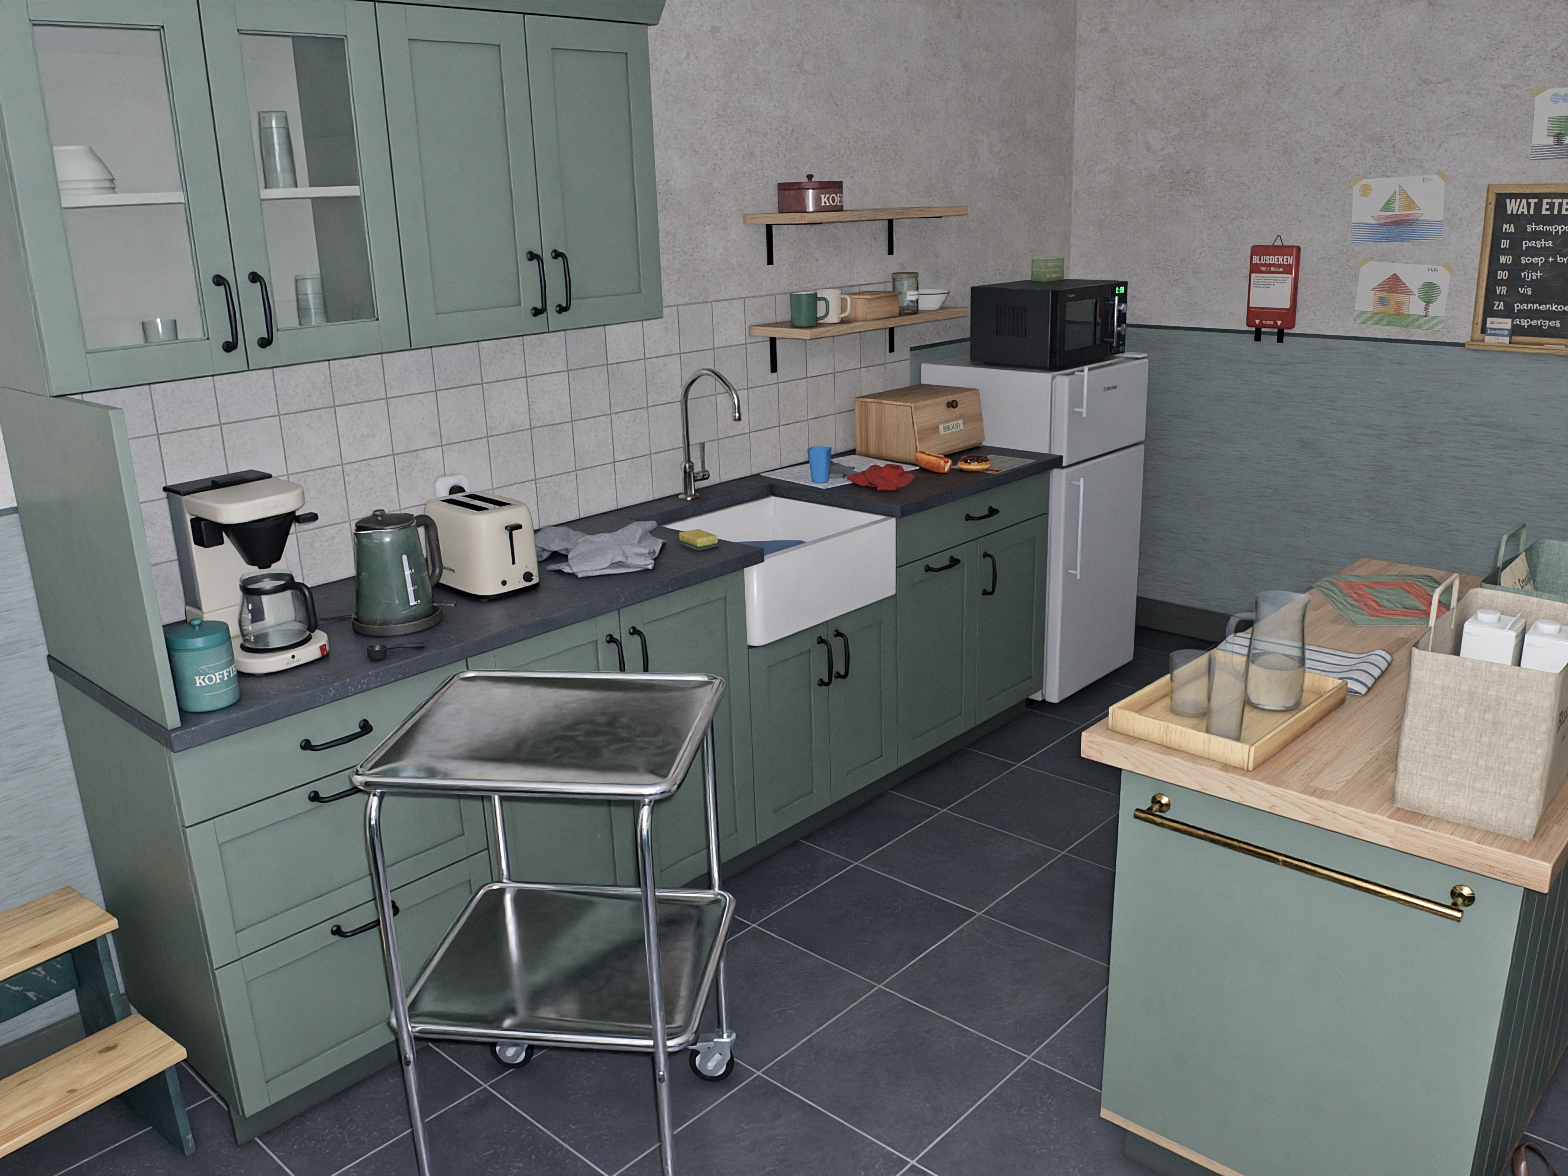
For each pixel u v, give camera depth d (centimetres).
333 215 266.8
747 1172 234.9
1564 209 382.9
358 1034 252.9
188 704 217.9
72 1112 220.0
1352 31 412.4
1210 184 457.9
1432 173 406.9
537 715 216.1
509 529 270.4
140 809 232.5
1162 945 214.6
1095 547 434.5
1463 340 413.1
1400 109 408.6
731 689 315.4
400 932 256.3
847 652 340.4
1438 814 174.7
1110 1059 228.2
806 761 344.1
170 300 254.0
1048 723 429.4
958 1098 252.6
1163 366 488.0
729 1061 257.3
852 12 386.1
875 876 336.9
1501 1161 208.9
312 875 239.0
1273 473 468.6
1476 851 167.8
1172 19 452.0
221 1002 228.8
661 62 336.0
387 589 253.2
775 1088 257.3
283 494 231.1
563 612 266.7
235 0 220.9
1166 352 485.7
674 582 289.0
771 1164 236.7
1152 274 481.7
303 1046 244.1
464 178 262.4
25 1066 258.7
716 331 368.0
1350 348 438.6
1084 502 423.1
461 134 259.9
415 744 205.8
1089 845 348.9
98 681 231.2
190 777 217.0
